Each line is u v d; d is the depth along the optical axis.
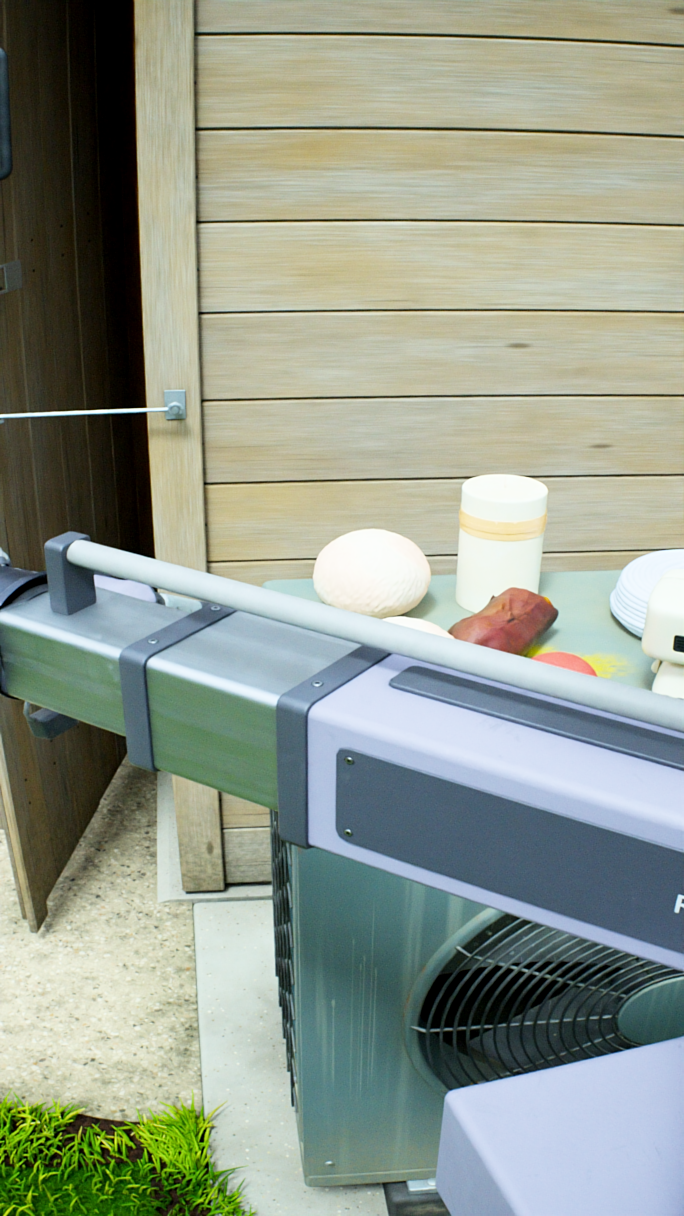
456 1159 0.569
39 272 1.649
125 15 1.810
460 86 1.391
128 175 1.943
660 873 0.533
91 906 1.948
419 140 1.421
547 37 1.368
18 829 1.747
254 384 1.559
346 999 1.219
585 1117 0.554
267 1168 1.488
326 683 0.610
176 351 1.516
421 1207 1.401
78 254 1.783
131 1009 1.748
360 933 1.173
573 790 0.540
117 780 2.257
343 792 0.605
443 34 1.358
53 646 0.690
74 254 1.768
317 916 1.156
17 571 0.744
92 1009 1.745
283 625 0.682
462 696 0.599
